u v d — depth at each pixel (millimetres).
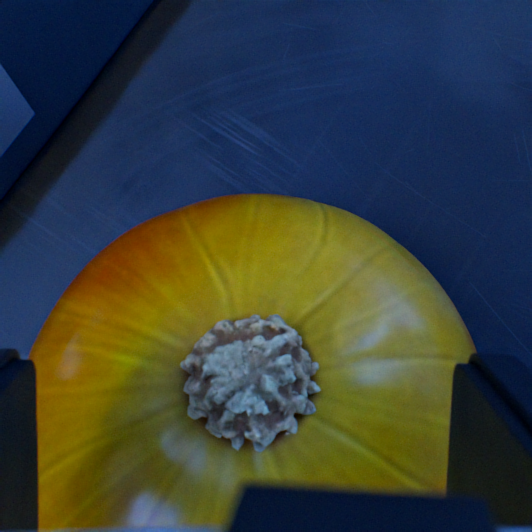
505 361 107
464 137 225
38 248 216
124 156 223
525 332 212
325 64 231
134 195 220
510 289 214
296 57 231
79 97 223
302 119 226
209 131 225
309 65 230
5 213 219
